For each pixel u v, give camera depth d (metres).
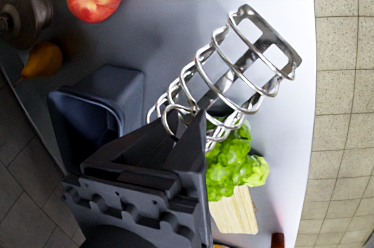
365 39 0.998
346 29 1.008
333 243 2.156
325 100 1.278
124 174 0.115
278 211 0.566
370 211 1.724
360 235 1.974
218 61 0.377
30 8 0.322
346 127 1.335
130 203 0.106
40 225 0.521
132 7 0.356
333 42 1.073
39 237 0.510
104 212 0.110
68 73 0.472
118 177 0.113
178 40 0.372
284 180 0.495
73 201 0.118
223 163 0.344
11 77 0.459
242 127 0.368
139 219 0.104
